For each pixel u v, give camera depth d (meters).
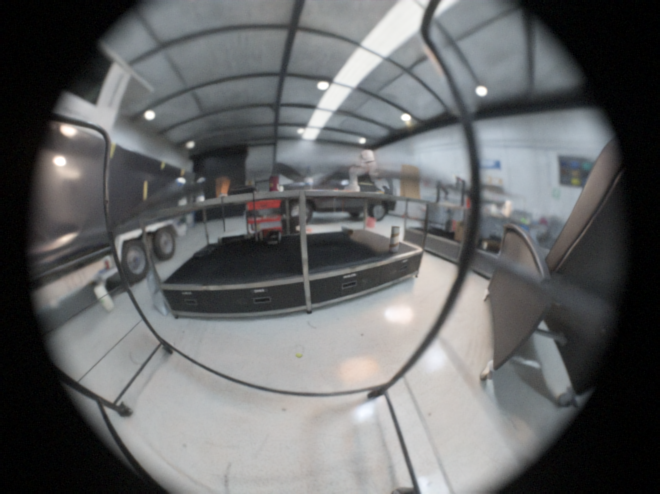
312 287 0.880
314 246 1.405
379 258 1.097
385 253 1.199
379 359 0.534
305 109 4.249
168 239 1.479
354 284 1.008
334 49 1.184
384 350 0.587
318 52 1.284
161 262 1.267
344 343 0.671
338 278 0.933
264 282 0.754
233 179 0.095
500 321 0.273
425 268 1.500
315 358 0.568
